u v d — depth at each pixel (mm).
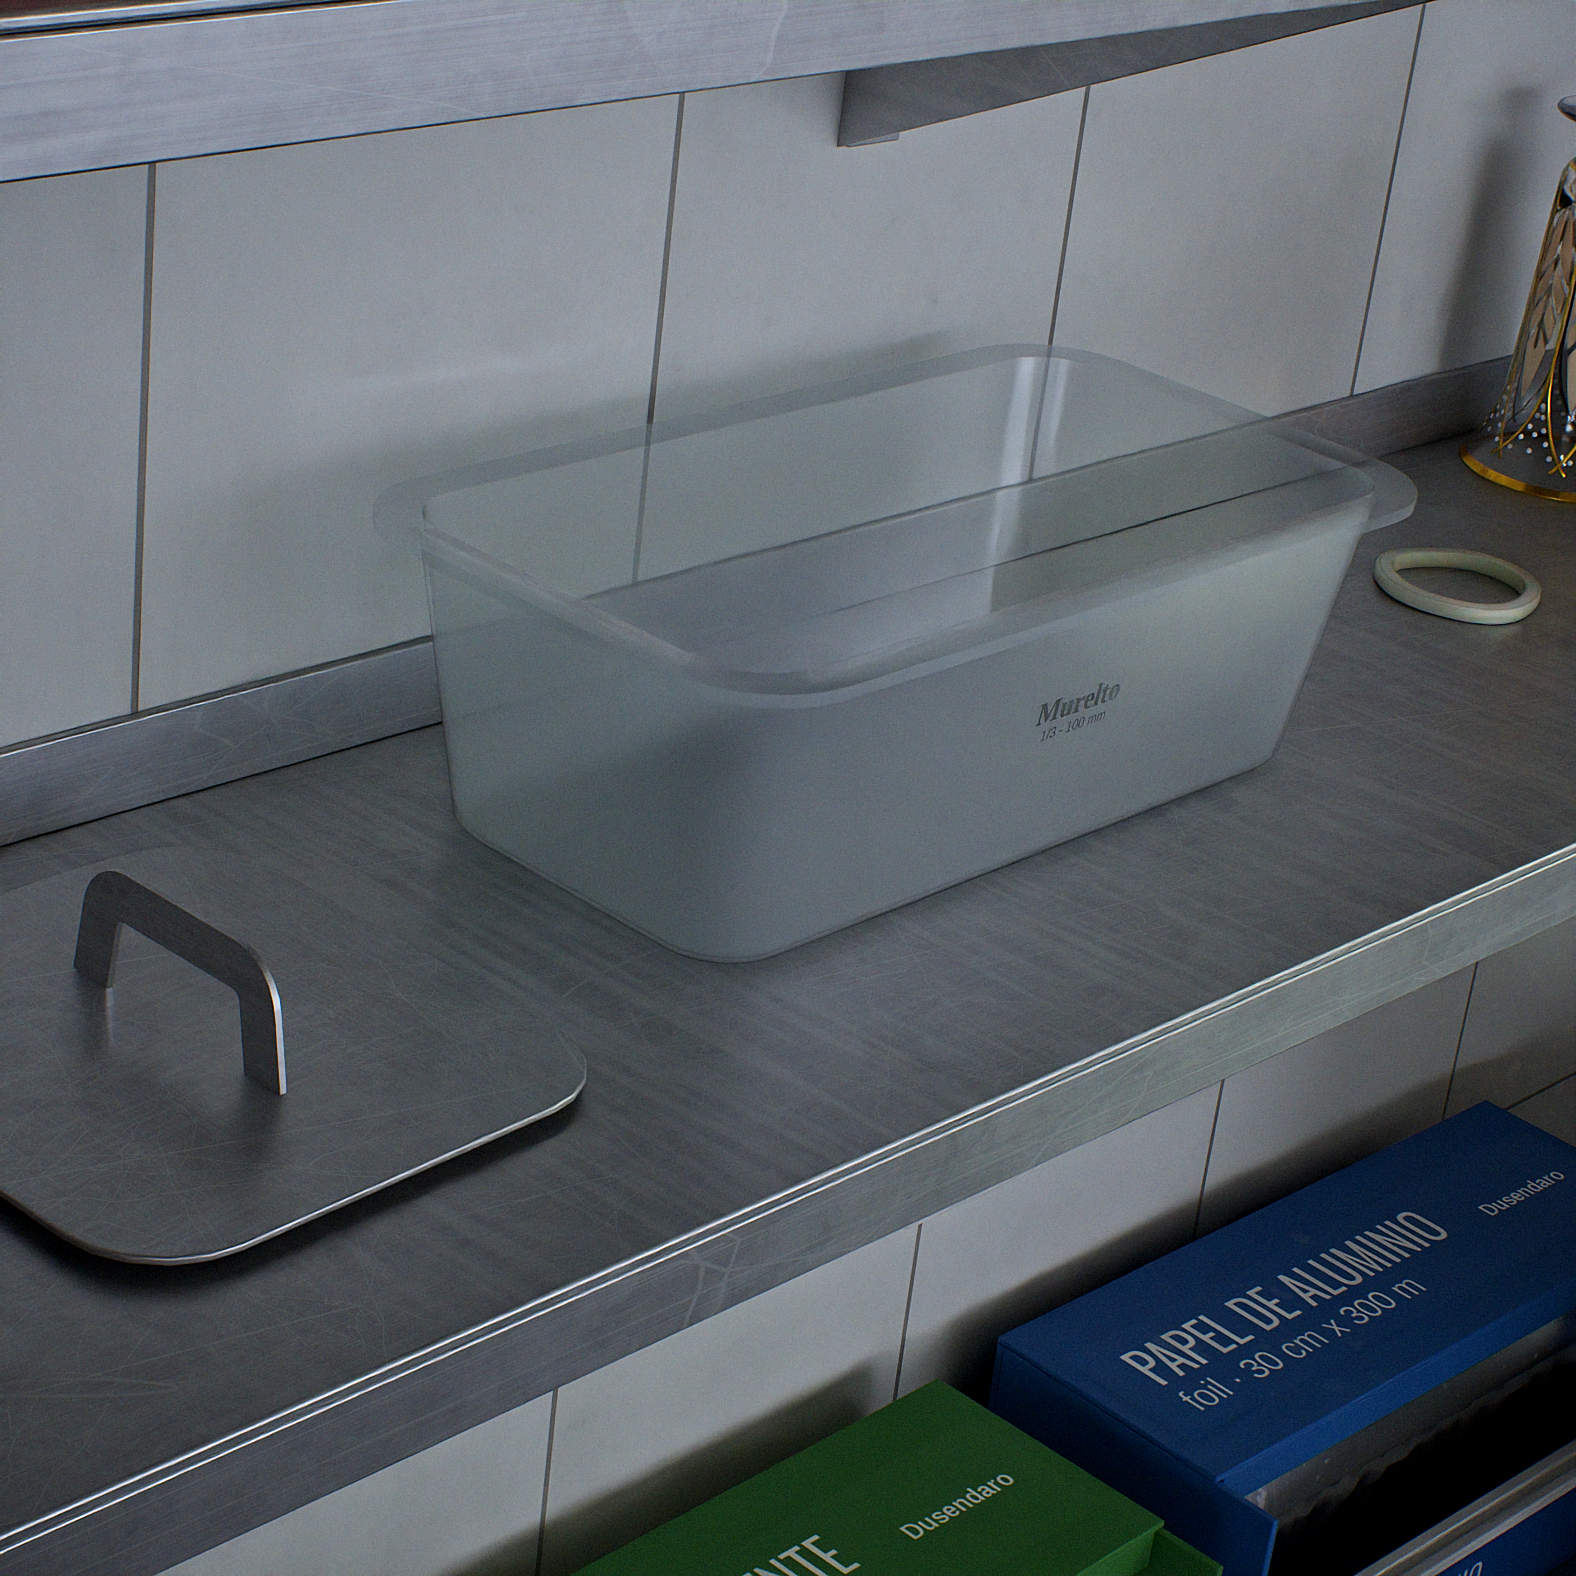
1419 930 1078
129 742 1026
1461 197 1439
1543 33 1437
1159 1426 1422
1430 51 1383
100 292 962
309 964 951
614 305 1108
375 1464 809
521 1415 1292
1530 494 1439
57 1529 741
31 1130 859
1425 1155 1645
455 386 1071
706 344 1145
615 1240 857
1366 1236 1573
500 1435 1288
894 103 1132
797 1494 1353
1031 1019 983
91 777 1020
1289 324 1384
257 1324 808
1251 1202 1636
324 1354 800
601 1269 845
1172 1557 1361
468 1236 851
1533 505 1429
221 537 1027
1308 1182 1669
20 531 973
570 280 1090
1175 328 1330
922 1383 1486
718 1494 1406
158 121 622
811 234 1162
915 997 987
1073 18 793
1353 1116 1677
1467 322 1479
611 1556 1306
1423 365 1467
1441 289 1455
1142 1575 1375
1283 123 1330
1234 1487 1408
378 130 659
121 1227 826
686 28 707
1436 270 1446
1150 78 1261
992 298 1243
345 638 1078
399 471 1068
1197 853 1094
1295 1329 1497
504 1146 890
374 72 653
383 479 1064
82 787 1019
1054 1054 966
